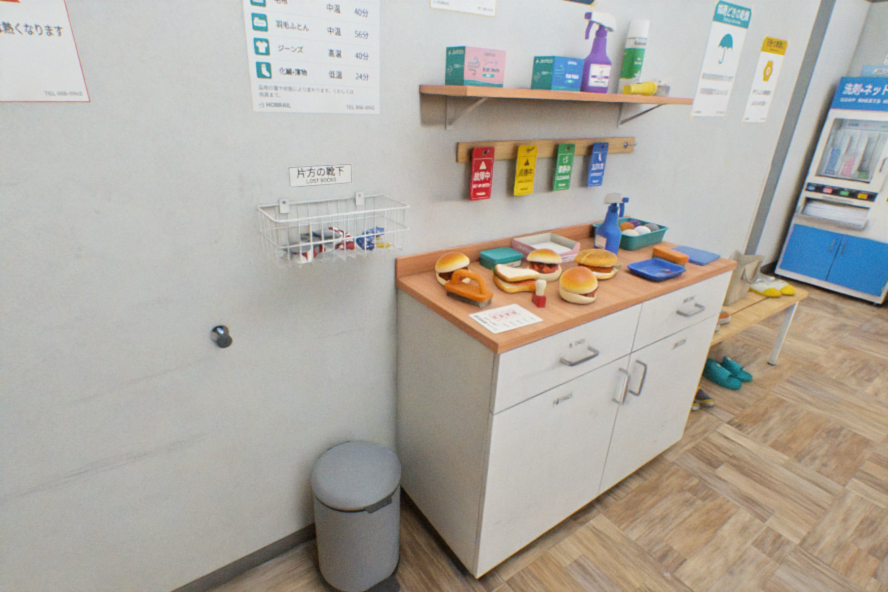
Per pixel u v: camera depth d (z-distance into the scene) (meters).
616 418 1.500
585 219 1.780
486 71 1.134
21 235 0.844
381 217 1.263
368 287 1.317
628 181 1.855
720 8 1.813
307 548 1.489
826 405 2.324
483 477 1.198
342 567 1.303
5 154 0.795
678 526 1.627
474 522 1.276
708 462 1.922
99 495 1.084
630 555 1.516
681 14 1.692
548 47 1.392
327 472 1.283
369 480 1.261
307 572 1.416
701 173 2.162
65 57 0.796
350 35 1.053
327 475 1.274
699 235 2.362
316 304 1.240
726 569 1.484
